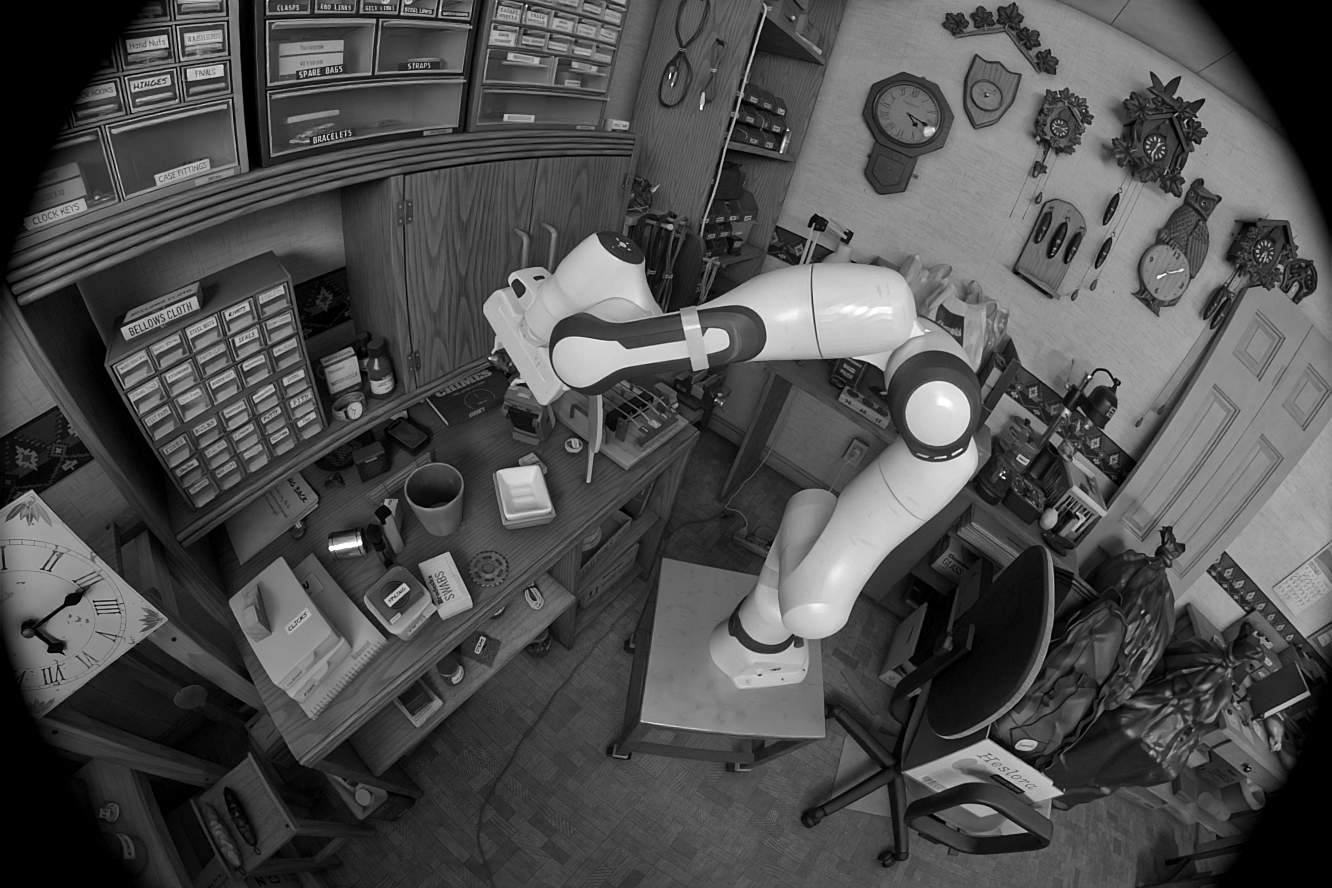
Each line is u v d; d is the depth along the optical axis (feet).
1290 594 2.038
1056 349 3.711
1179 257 2.201
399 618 1.789
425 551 2.316
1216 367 2.239
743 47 2.532
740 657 2.604
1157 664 2.528
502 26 1.438
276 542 1.990
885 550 1.786
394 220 1.639
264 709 1.585
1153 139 1.790
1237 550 2.613
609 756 3.508
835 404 4.327
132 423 1.136
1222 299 2.069
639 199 3.102
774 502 6.472
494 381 3.191
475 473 2.816
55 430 0.854
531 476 2.779
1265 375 1.846
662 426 3.373
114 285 0.950
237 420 1.472
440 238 1.929
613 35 1.880
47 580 0.432
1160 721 2.192
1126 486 3.273
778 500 6.519
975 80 2.746
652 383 4.079
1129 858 2.490
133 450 1.065
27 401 0.678
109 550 0.899
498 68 1.949
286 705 1.411
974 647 2.320
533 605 3.256
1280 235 1.263
